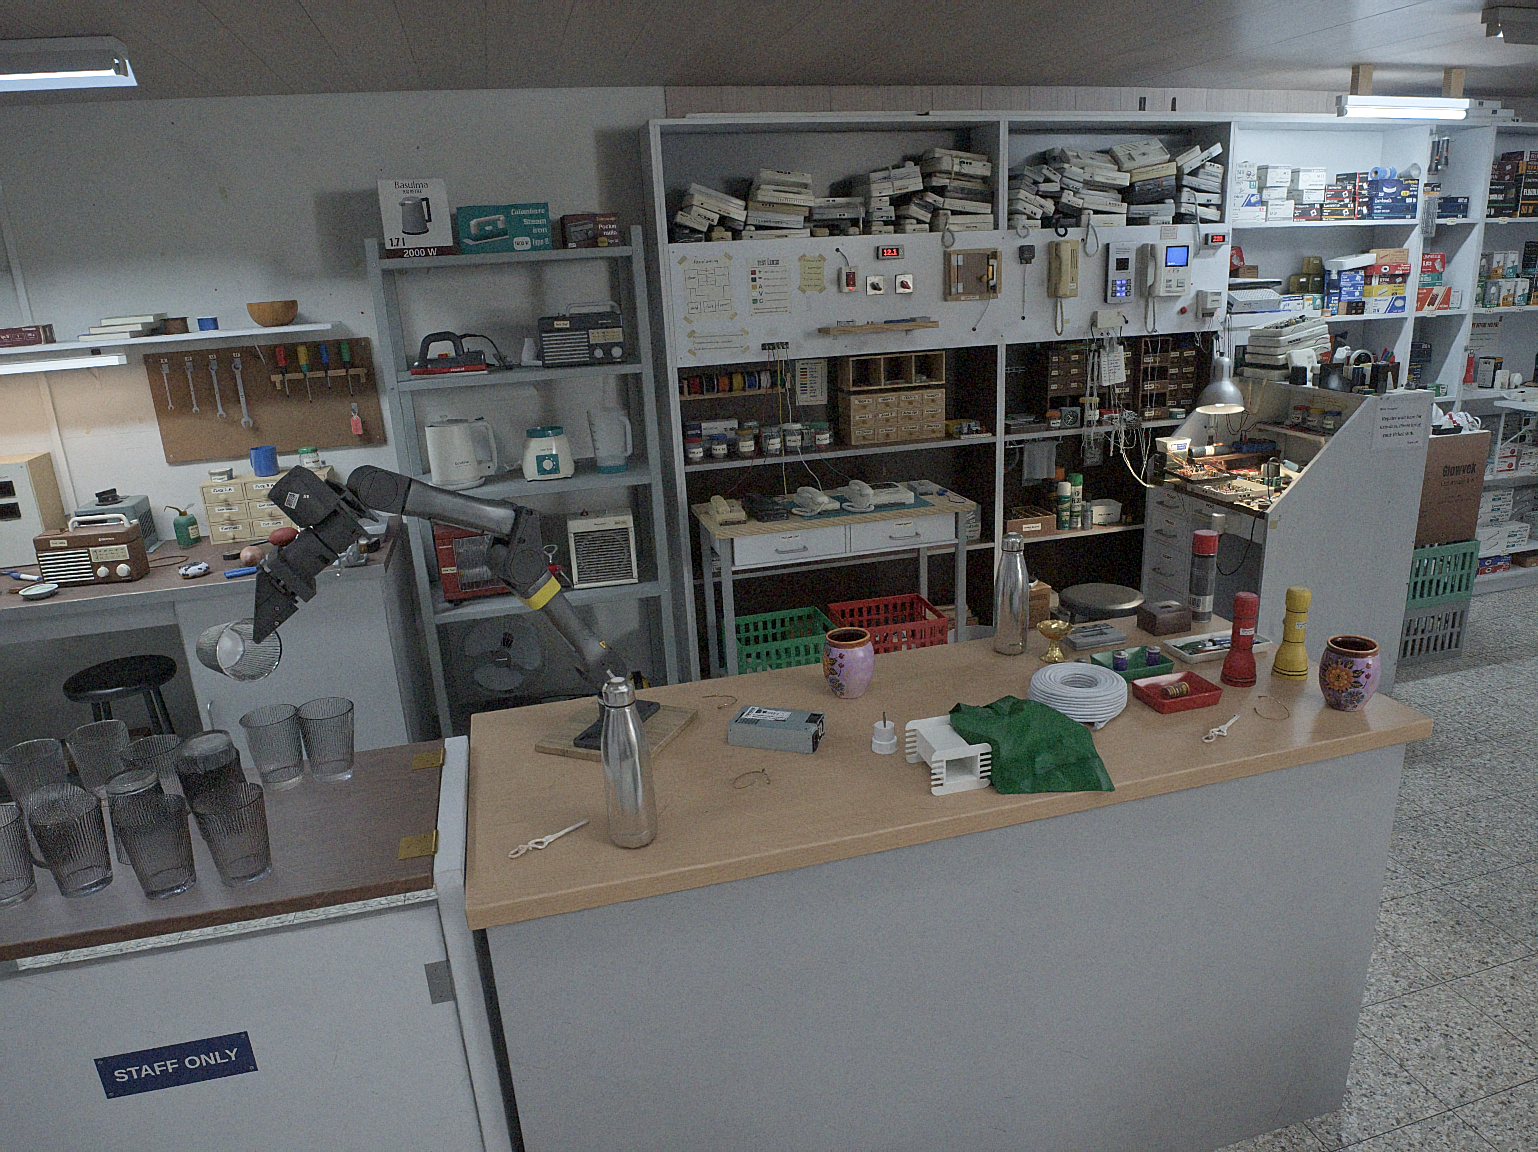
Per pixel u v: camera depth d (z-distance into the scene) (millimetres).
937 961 1599
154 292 3207
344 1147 1472
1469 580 4016
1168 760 1618
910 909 1555
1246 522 3588
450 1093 1493
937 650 2120
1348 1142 1916
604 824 1516
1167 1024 1783
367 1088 1454
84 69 2231
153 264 3184
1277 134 4083
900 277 3589
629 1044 1489
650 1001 1477
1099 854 1625
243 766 3043
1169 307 3910
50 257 3100
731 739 1743
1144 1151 1868
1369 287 4180
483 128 3330
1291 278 4234
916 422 3866
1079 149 3880
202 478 3402
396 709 3120
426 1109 1490
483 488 3259
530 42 2666
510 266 3475
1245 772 1620
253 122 3148
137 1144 1383
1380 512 3573
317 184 3246
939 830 1490
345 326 3389
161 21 2190
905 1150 1700
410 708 3231
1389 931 2508
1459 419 3931
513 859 1435
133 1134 1377
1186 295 3915
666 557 3429
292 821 1521
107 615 2842
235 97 3115
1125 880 1657
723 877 1415
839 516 3339
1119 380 3943
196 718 3619
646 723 1811
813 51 2981
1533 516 4886
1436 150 3984
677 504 3627
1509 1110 1955
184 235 3185
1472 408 4759
